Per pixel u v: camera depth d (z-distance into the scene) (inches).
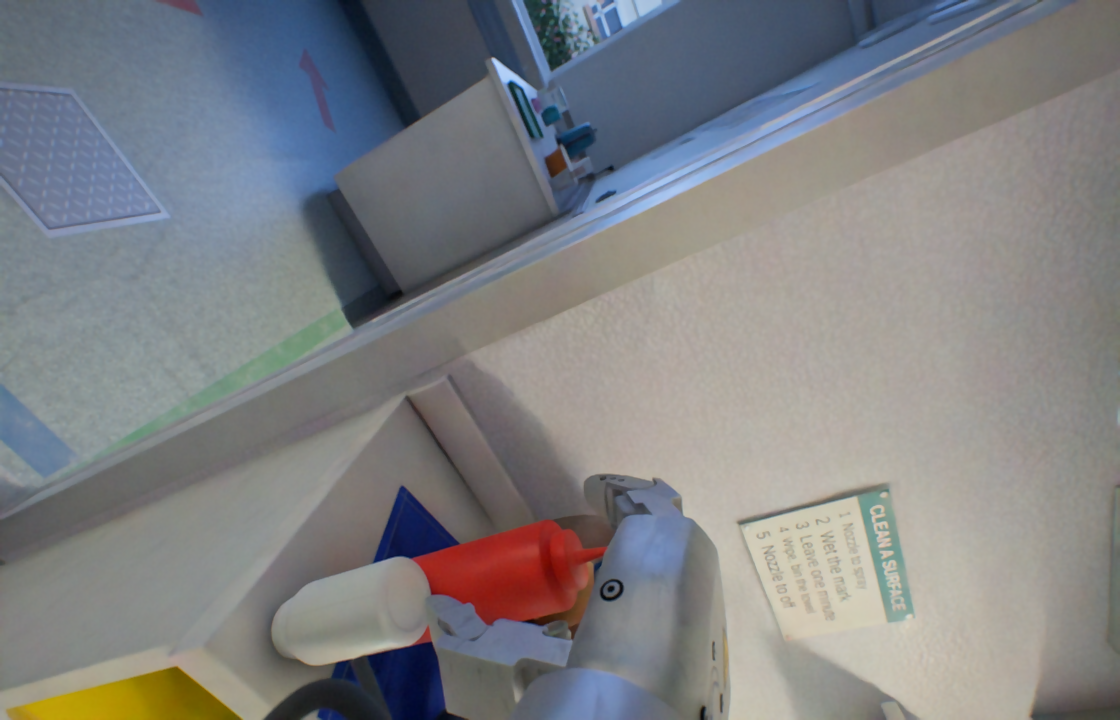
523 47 116.23
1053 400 16.88
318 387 20.20
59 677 11.89
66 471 36.94
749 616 23.92
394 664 13.89
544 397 19.23
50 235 41.37
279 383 20.91
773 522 20.72
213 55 67.87
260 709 10.52
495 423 20.12
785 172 14.42
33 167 41.97
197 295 52.51
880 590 21.88
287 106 80.05
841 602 22.52
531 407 19.53
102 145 48.38
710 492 20.54
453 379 19.33
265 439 21.94
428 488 18.48
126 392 42.70
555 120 101.46
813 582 22.12
